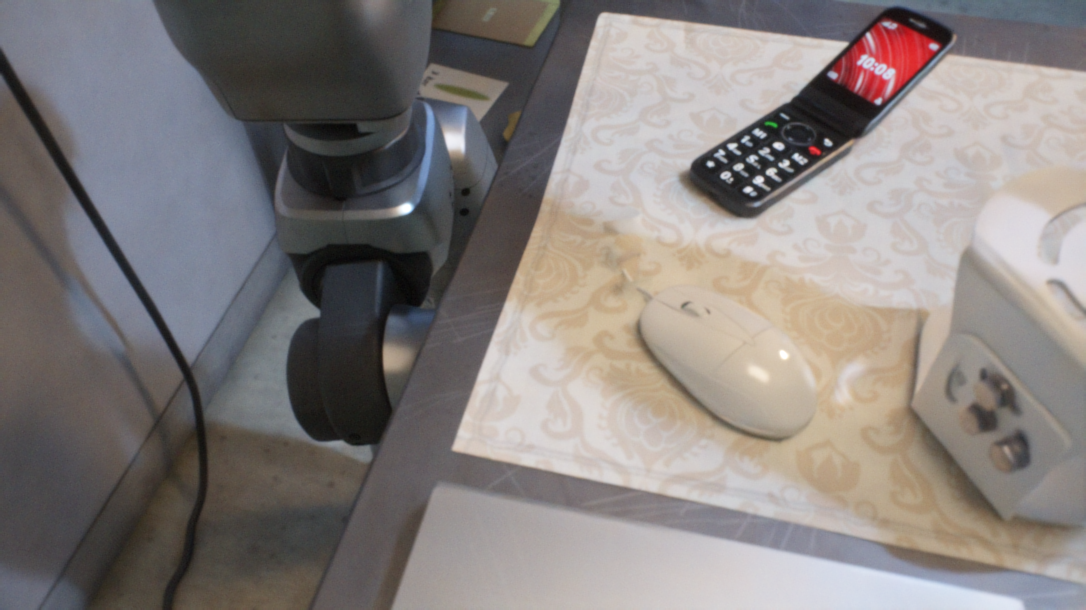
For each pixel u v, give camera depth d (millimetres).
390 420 356
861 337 375
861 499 327
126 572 1217
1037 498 321
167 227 1214
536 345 376
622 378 364
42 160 971
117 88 1067
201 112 1245
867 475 333
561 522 304
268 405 1393
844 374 363
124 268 1023
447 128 720
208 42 435
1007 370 294
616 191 437
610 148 460
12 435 999
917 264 402
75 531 1137
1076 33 521
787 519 322
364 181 575
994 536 316
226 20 424
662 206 431
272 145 1383
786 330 378
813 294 391
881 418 349
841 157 445
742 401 333
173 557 1230
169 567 1221
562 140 465
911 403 347
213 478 1310
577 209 430
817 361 367
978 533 317
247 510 1275
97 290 1097
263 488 1298
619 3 552
